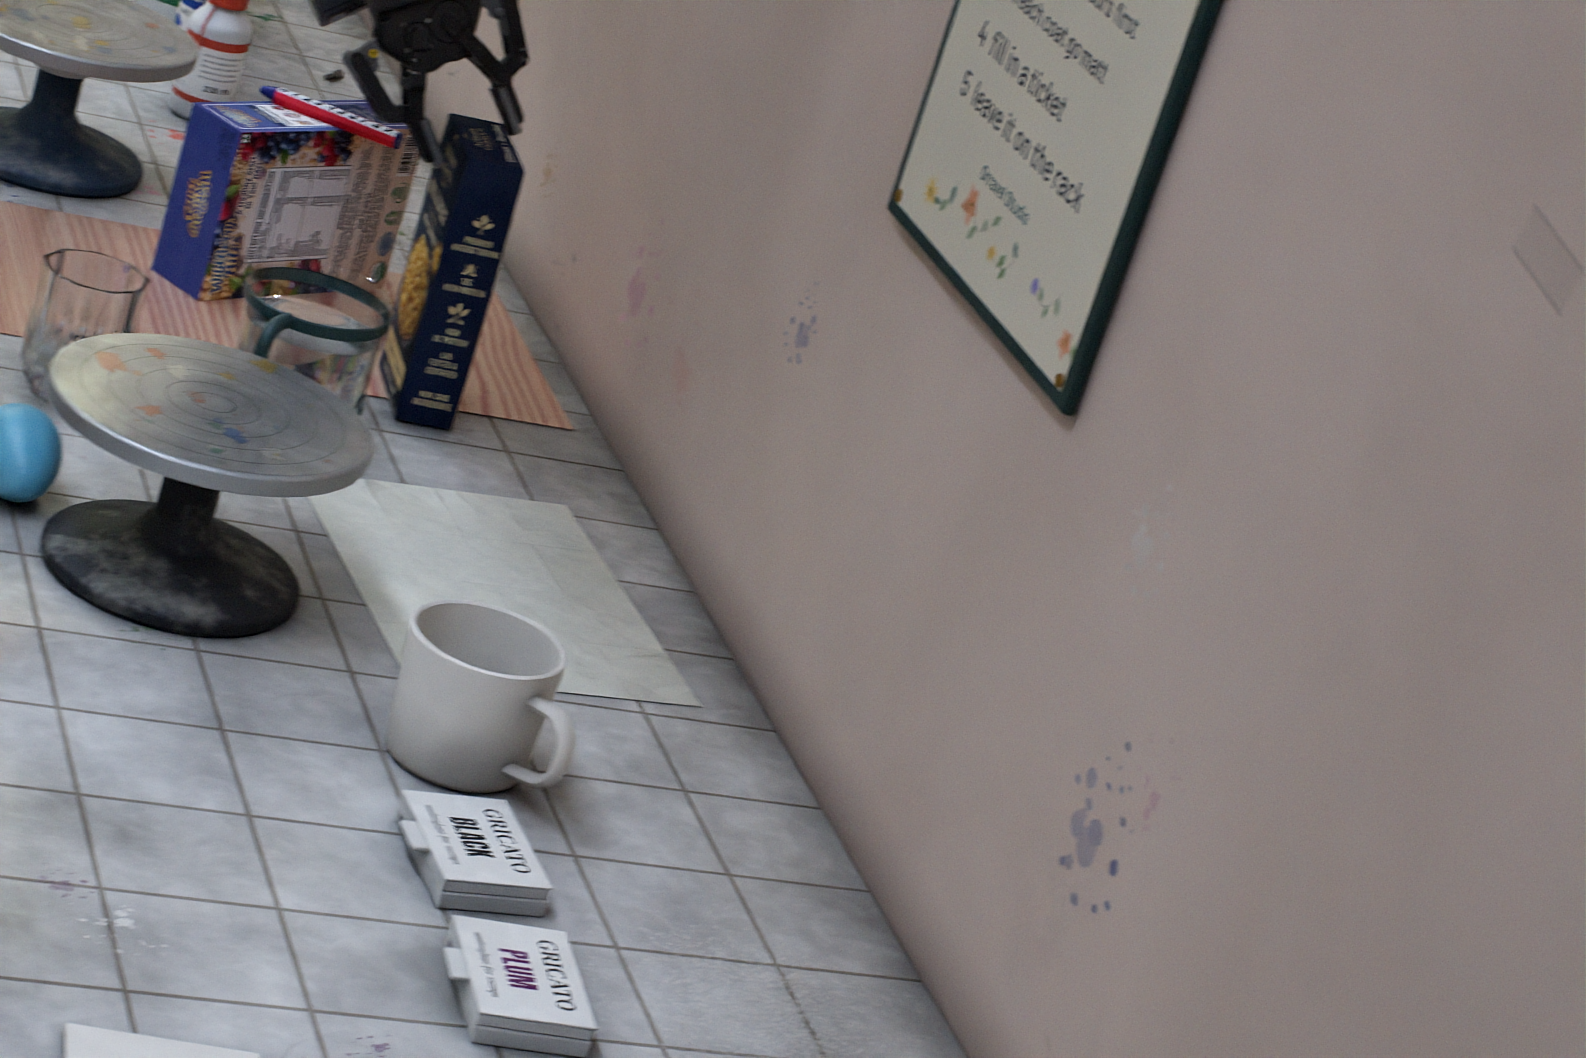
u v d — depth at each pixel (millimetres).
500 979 1909
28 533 2278
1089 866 1934
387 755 2151
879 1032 2026
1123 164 1997
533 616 2399
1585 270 1588
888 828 2176
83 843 1945
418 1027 1879
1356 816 1697
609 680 2343
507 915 2018
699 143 2652
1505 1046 1558
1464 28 1709
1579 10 1621
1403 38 1759
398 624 2322
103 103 3108
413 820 2049
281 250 2782
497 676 2098
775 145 2511
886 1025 2036
